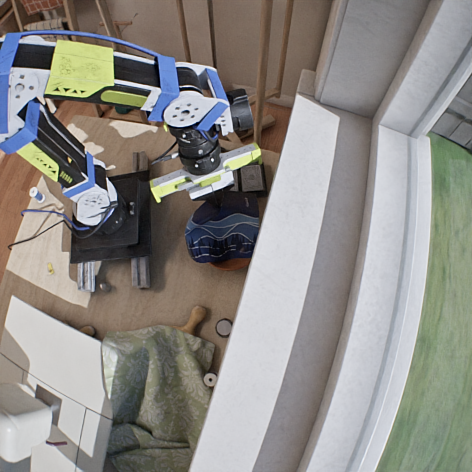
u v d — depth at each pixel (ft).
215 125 1.462
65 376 1.628
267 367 1.312
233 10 3.756
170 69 1.140
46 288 2.051
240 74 5.067
